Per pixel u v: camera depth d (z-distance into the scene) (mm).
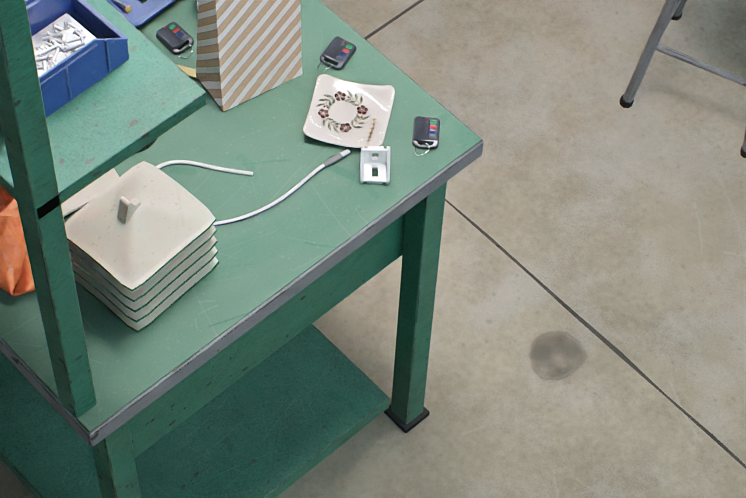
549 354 3746
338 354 3537
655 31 3902
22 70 2070
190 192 2897
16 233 2785
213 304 2791
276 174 2919
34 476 3384
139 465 3402
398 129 2972
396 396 3593
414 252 3179
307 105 2992
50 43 2377
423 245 3144
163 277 2711
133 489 2963
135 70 2380
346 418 3466
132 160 2926
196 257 2762
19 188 2258
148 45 2402
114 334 2759
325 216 2880
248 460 3414
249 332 3014
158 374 2725
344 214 2883
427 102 3002
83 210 2735
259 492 3380
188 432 3441
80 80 2340
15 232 2784
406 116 2986
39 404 3462
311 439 3440
